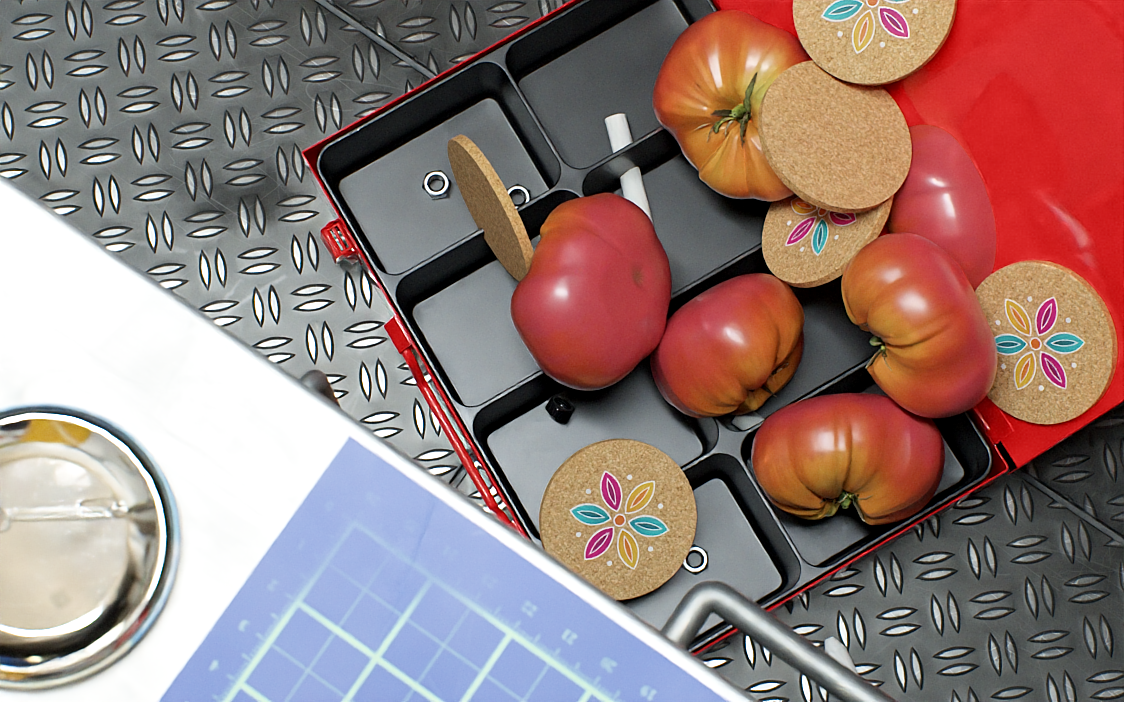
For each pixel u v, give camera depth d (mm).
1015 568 1561
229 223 1604
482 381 1581
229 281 1596
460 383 1581
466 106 1616
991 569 1560
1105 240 1438
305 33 1629
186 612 674
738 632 1531
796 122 1464
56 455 680
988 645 1551
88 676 671
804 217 1518
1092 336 1448
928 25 1457
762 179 1497
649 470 1503
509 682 668
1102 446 1576
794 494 1476
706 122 1502
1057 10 1426
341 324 1591
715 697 667
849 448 1455
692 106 1495
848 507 1522
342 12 1638
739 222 1602
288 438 684
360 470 679
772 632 789
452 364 1583
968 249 1476
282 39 1628
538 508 1565
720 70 1485
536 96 1619
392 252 1598
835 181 1458
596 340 1452
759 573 1557
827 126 1471
